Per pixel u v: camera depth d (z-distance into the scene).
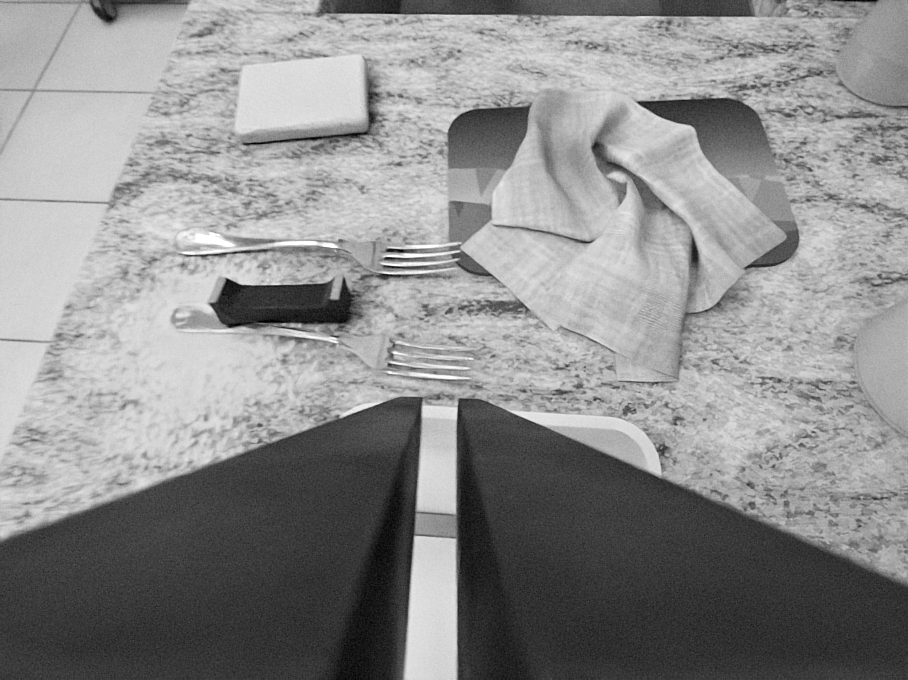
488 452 0.056
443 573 0.226
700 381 0.258
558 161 0.308
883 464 0.238
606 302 0.264
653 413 0.252
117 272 0.298
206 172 0.326
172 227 0.310
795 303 0.273
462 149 0.319
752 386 0.256
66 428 0.262
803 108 0.326
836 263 0.281
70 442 0.259
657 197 0.297
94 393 0.268
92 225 1.427
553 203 0.282
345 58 0.342
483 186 0.307
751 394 0.254
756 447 0.244
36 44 1.743
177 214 0.313
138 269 0.299
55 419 0.264
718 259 0.253
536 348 0.268
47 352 0.280
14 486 0.251
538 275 0.281
